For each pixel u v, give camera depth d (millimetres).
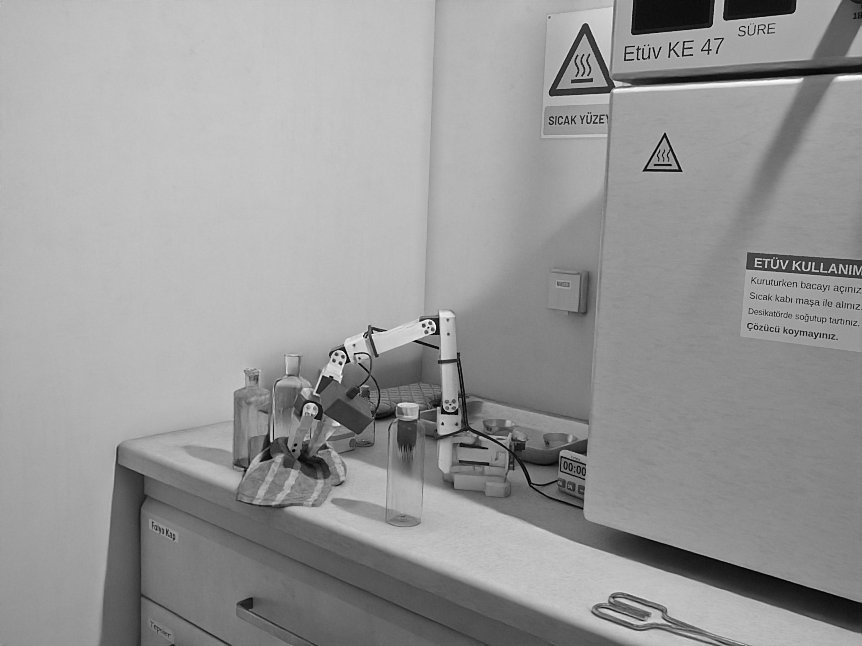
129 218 1502
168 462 1438
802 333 947
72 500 1486
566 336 1823
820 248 929
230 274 1664
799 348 951
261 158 1685
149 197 1524
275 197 1719
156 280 1552
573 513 1262
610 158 1079
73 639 1517
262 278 1719
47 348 1424
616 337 1092
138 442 1530
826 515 946
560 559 1098
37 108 1369
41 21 1359
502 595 1010
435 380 2063
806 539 961
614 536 1181
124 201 1491
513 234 1889
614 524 1114
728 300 997
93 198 1451
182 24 1532
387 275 1968
